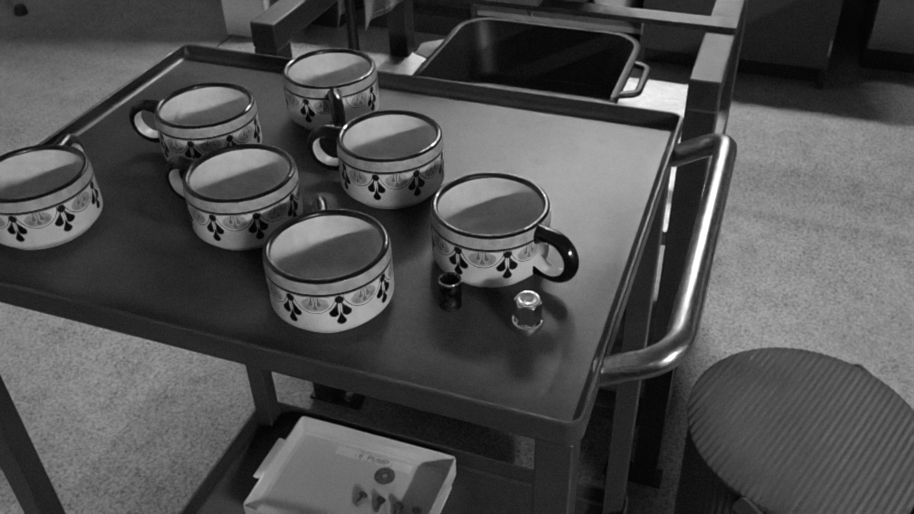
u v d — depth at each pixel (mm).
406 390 629
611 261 756
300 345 681
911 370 1754
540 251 721
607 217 808
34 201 751
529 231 697
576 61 1613
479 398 632
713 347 1819
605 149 904
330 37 3115
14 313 1958
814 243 2093
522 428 610
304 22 1336
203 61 1096
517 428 611
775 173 2341
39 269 766
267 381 1424
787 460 1156
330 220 728
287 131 949
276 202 756
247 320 706
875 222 2155
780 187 2287
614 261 755
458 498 1357
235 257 773
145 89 1038
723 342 1830
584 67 1613
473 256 701
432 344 678
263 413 1461
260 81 1047
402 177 795
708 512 1199
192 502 1331
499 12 2951
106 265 768
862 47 2853
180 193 820
